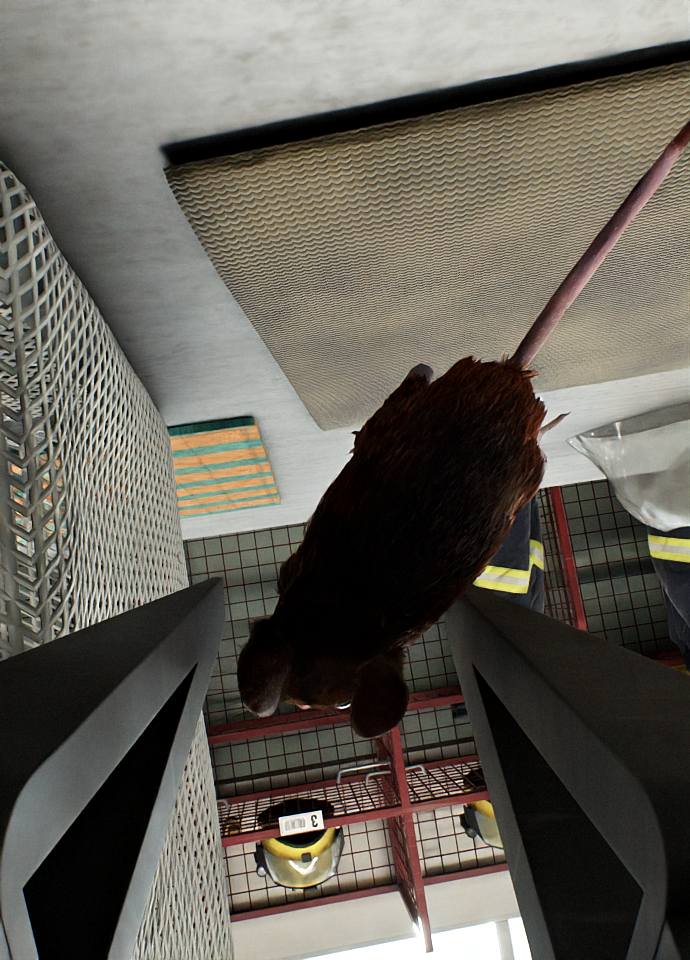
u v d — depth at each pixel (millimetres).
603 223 214
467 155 173
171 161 169
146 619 117
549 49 152
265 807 2687
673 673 96
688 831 68
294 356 285
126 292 230
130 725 98
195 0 127
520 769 114
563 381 389
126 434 239
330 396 347
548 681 95
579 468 802
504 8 139
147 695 104
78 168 166
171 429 390
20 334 148
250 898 2783
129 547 228
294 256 204
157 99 149
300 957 2874
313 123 163
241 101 153
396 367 318
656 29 151
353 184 176
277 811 2601
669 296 286
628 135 175
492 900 2865
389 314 257
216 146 166
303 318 249
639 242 232
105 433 212
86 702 87
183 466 467
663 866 68
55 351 165
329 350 284
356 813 2340
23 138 154
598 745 80
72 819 82
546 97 161
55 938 96
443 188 183
